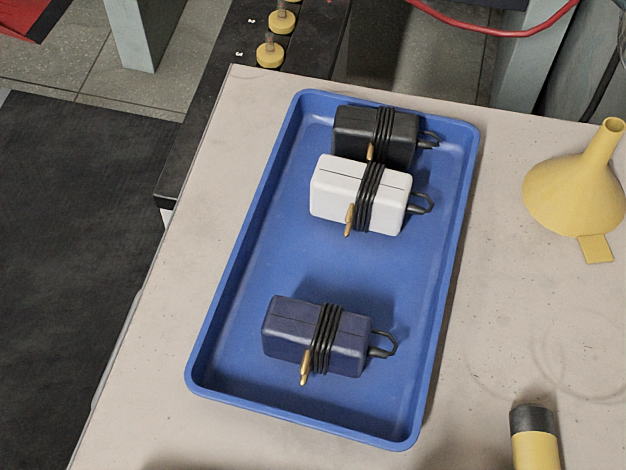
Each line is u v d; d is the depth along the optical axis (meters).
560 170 0.564
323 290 0.537
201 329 0.491
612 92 1.081
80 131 1.668
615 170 0.603
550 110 1.528
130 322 0.525
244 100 0.637
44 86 1.738
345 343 0.463
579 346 0.520
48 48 1.803
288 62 1.182
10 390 1.346
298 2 1.258
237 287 0.533
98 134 1.664
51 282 1.463
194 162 0.603
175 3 1.818
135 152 1.639
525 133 0.622
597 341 0.522
